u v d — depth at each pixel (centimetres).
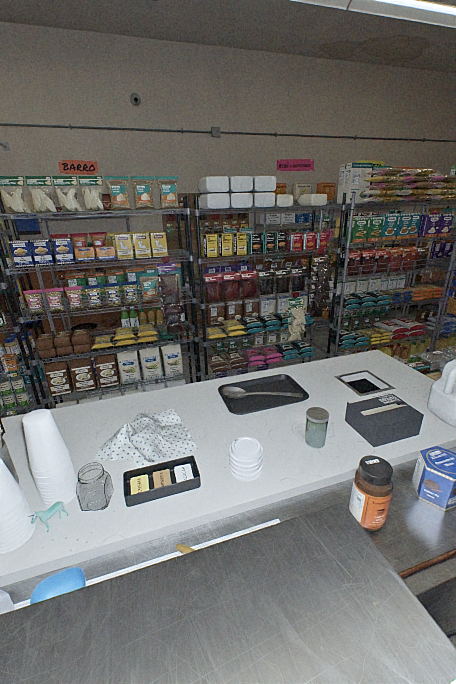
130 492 87.5
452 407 108.1
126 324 276.1
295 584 34.1
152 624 31.1
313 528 39.9
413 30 336.1
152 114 362.2
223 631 30.5
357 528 39.7
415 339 344.5
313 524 40.4
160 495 85.2
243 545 38.1
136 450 100.0
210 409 122.7
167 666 28.3
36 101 328.0
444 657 28.3
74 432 112.2
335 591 33.4
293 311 267.4
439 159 496.6
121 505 84.2
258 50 370.6
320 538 38.7
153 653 29.1
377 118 443.3
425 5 274.9
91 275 250.4
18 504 72.8
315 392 131.8
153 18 301.9
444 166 503.8
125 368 251.9
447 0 273.0
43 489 81.8
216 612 31.9
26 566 70.4
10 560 71.7
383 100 436.9
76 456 101.3
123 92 347.1
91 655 29.1
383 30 334.5
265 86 387.0
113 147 362.1
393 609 31.8
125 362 250.3
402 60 407.7
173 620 31.4
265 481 90.3
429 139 477.3
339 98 418.3
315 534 39.1
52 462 79.8
